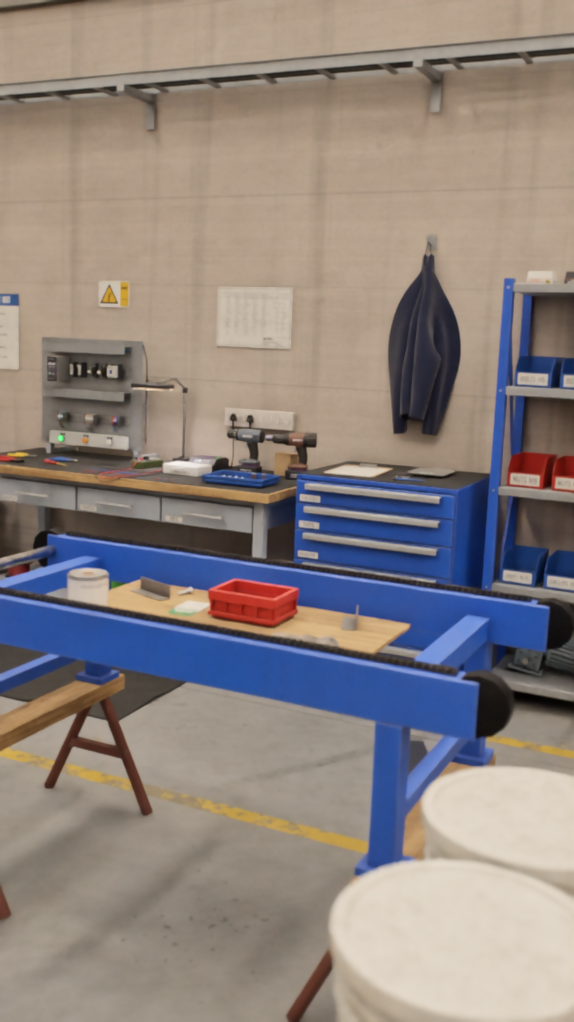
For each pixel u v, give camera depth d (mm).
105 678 3266
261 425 5103
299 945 2619
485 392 4631
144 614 2358
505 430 4615
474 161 4512
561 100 4320
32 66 5453
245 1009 2364
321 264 4892
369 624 2747
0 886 2698
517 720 4238
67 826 3198
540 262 4448
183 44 5049
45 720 3007
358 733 4036
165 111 5144
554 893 1235
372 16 4621
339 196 4806
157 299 5314
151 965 2514
